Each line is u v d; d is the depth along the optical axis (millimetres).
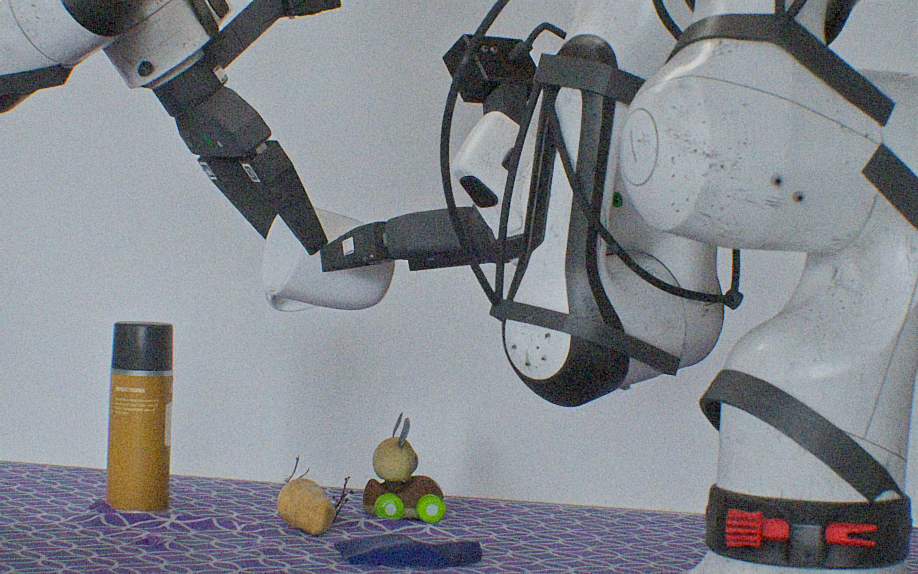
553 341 1433
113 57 1677
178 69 1679
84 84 2507
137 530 2039
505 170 1557
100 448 2509
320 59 2450
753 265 2357
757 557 1138
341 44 2445
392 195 2436
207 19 1685
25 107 2522
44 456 2523
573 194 1429
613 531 2194
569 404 1465
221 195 2475
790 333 1164
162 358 2129
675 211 1129
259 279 2468
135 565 1838
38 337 2522
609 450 2391
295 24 2455
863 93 1147
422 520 2209
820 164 1127
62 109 2512
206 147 1728
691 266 1489
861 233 1162
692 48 1158
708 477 2370
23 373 2526
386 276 1765
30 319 2524
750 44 1143
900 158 1148
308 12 1721
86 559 1854
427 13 2425
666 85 1132
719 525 1169
